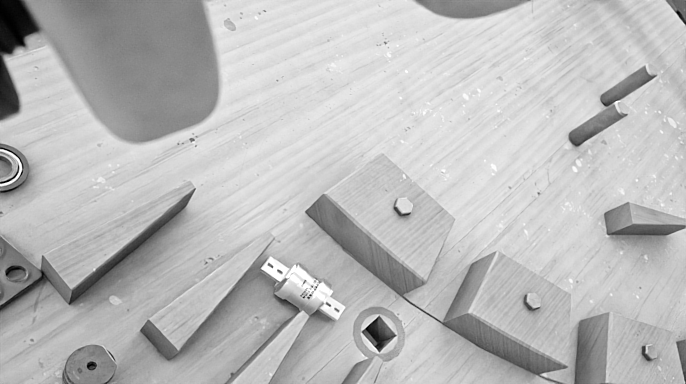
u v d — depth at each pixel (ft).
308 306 1.377
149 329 1.198
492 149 1.981
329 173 1.628
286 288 1.360
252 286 1.404
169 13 0.165
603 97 2.380
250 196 1.487
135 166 1.372
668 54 2.815
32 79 1.330
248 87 1.601
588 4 2.623
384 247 1.471
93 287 1.236
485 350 1.666
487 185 1.908
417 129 1.848
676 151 2.537
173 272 1.327
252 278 1.412
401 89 1.876
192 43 0.177
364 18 1.911
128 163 1.367
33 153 1.274
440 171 1.831
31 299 1.174
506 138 2.035
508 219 1.899
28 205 1.233
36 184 1.255
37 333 1.158
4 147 1.228
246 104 1.578
